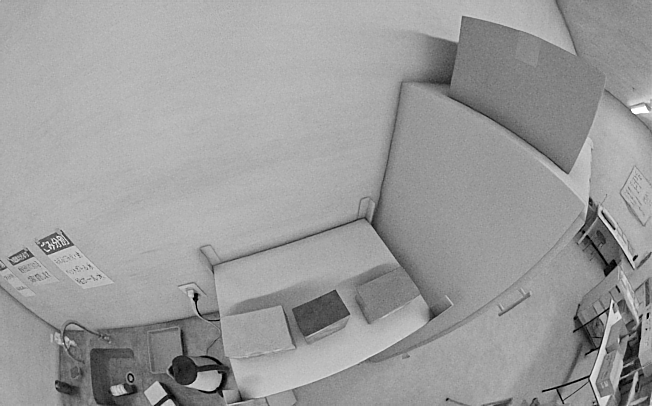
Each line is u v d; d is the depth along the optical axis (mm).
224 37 289
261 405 567
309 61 381
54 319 417
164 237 500
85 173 291
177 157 393
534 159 234
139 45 223
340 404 1115
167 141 362
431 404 1011
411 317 515
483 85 318
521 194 274
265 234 655
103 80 219
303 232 723
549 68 172
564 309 1213
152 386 487
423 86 464
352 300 567
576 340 829
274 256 677
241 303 553
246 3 262
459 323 484
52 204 258
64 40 112
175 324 785
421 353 1369
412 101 477
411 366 1298
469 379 1091
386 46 409
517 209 287
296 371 420
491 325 1417
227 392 313
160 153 369
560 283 1487
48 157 207
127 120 293
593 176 1645
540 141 243
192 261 602
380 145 606
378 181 708
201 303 780
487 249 369
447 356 1304
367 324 512
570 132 178
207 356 684
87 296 474
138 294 592
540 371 839
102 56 191
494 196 334
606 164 1299
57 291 372
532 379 822
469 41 297
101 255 424
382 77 462
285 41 337
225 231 581
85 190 309
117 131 292
